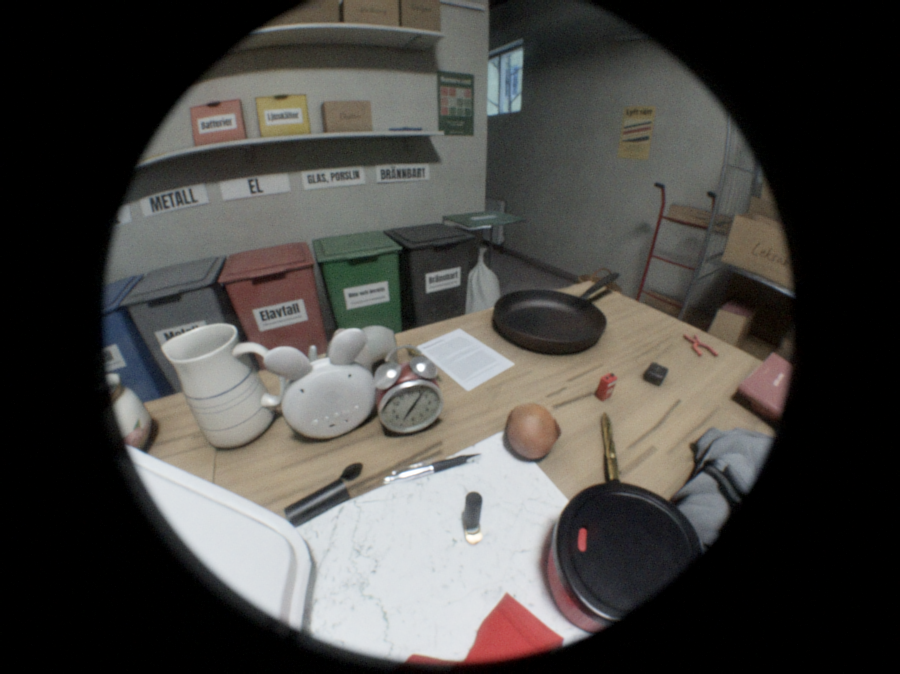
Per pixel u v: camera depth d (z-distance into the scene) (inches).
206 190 61.55
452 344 26.54
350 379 16.40
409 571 11.60
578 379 22.25
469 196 94.09
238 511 9.47
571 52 98.41
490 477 15.54
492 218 83.44
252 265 56.33
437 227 80.64
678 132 77.30
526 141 132.12
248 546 8.46
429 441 17.68
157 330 49.93
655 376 21.02
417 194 86.06
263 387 18.18
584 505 11.20
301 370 14.88
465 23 70.43
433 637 9.35
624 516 10.65
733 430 15.81
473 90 79.84
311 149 68.65
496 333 28.07
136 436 14.68
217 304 54.21
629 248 102.74
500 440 17.62
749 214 53.45
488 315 31.17
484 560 11.96
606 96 93.32
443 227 80.53
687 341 26.21
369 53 64.64
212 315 53.97
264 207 69.20
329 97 65.36
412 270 70.66
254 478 15.23
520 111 129.87
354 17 51.49
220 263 60.09
